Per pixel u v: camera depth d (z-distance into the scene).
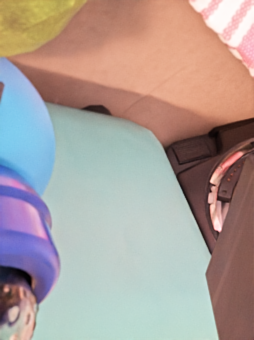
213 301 0.099
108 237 0.318
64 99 0.378
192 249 0.352
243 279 0.089
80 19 0.335
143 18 0.349
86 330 0.290
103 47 0.356
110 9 0.337
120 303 0.304
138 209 0.341
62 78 0.364
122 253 0.318
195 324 0.334
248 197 0.096
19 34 0.121
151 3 0.343
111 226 0.323
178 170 0.441
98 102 0.390
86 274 0.298
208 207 0.426
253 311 0.082
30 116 0.199
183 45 0.377
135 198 0.344
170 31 0.364
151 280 0.322
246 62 0.372
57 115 0.339
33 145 0.201
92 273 0.300
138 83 0.389
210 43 0.384
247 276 0.088
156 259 0.331
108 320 0.298
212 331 0.342
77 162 0.330
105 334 0.297
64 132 0.335
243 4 0.338
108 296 0.300
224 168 0.437
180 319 0.327
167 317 0.321
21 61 0.343
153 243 0.335
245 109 0.449
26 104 0.198
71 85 0.371
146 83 0.392
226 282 0.096
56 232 0.299
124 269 0.314
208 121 0.445
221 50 0.392
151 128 0.429
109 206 0.329
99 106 0.391
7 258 0.183
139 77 0.385
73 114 0.348
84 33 0.343
